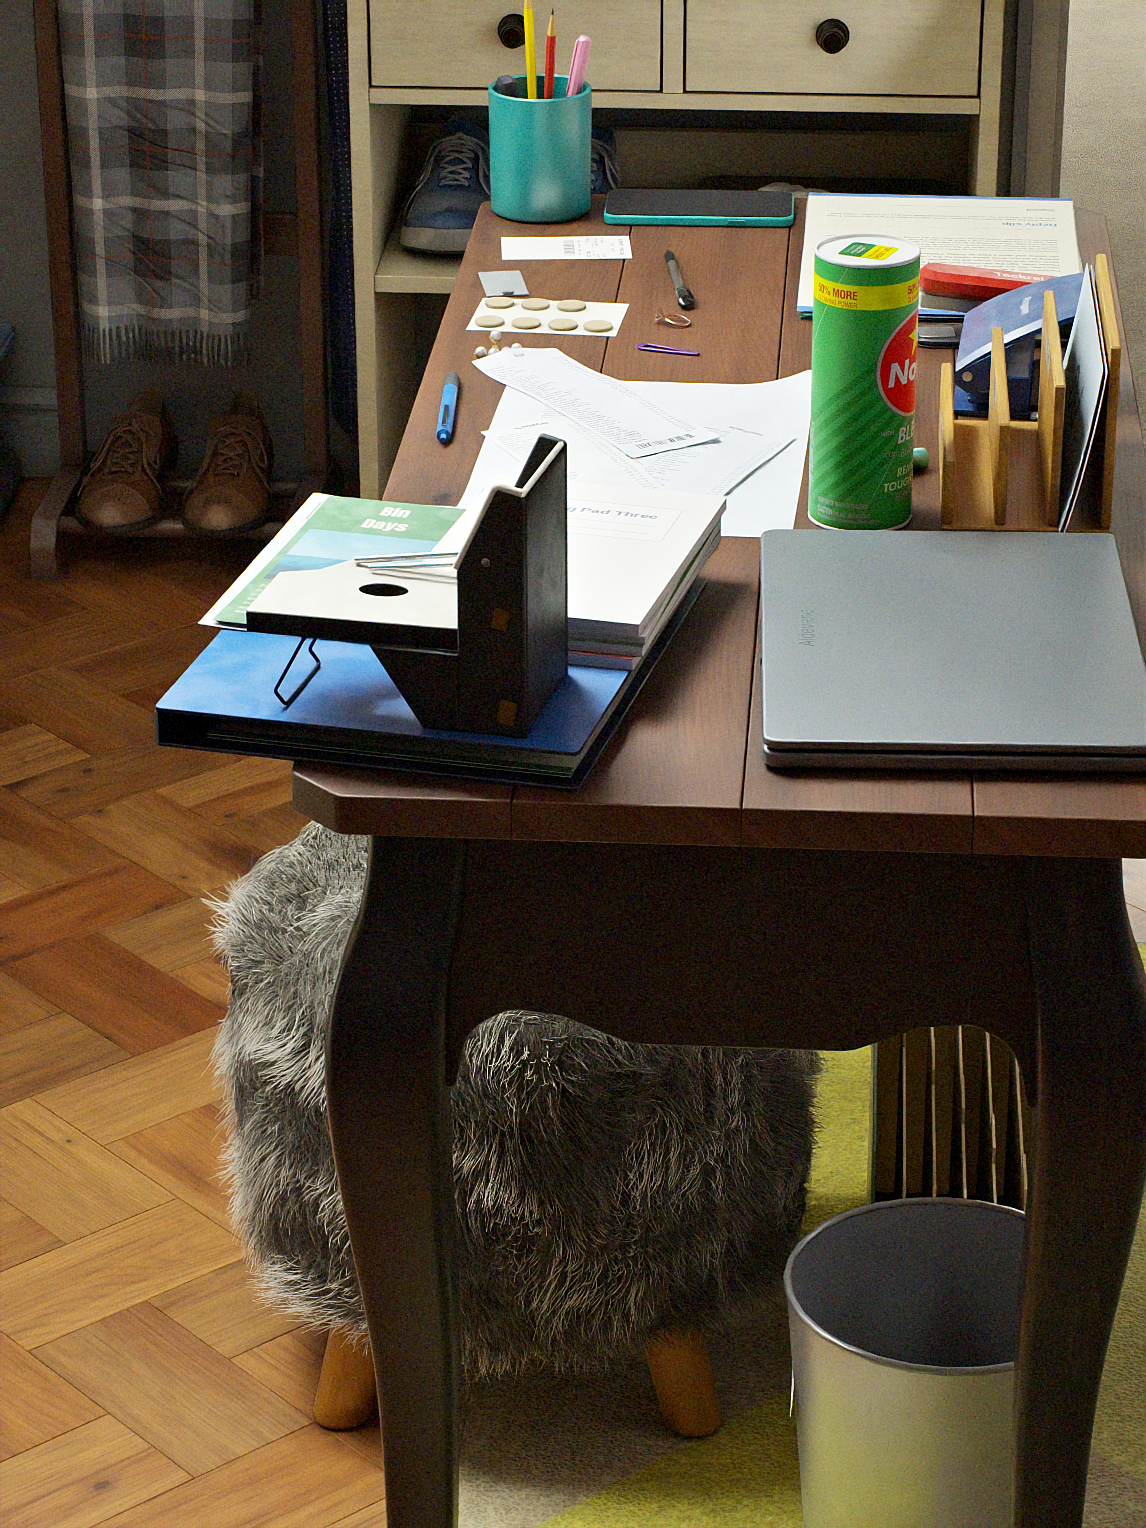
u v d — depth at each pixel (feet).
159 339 15.861
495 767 7.010
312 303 15.194
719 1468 9.673
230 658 7.305
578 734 6.986
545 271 9.724
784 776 7.007
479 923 7.210
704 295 9.545
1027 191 15.330
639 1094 9.243
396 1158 7.310
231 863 12.817
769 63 13.817
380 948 7.172
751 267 9.749
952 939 7.150
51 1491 9.629
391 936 7.167
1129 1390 9.979
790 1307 8.759
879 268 7.844
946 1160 10.793
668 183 15.282
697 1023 7.264
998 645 7.388
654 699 7.321
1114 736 7.007
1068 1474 7.580
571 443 8.540
